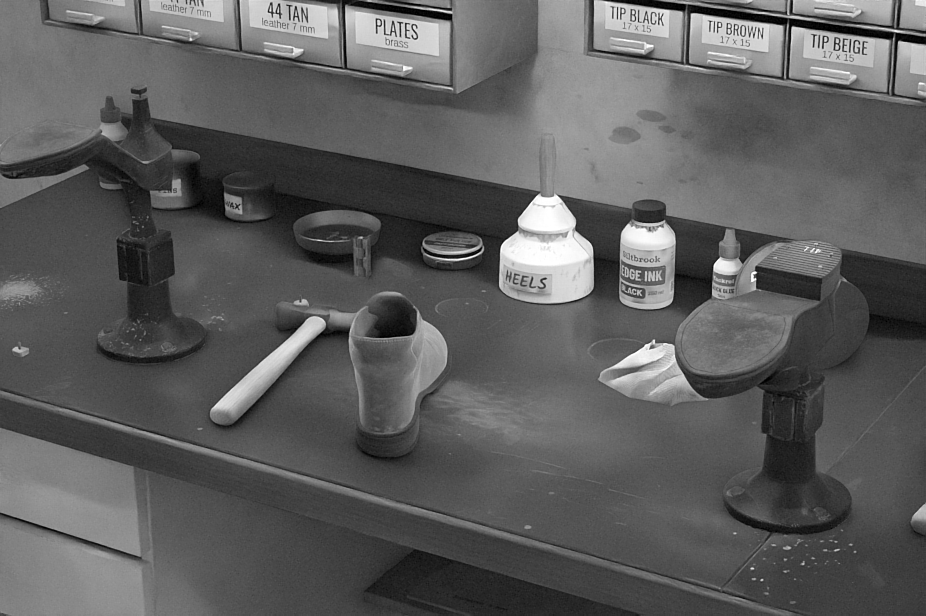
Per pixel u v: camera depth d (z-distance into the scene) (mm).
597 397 2227
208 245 2651
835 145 2398
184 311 2453
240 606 2495
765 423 1959
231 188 2715
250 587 2507
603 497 2019
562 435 2144
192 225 2718
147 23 2611
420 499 2018
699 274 2528
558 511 1994
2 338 2384
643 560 1906
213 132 2854
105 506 2301
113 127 2820
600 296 2486
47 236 2685
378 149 2739
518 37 2506
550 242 2457
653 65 2291
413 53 2418
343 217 2664
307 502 2066
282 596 2575
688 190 2519
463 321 2419
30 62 3007
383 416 2080
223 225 2717
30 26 2983
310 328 2343
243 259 2605
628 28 2295
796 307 1853
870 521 1971
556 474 2064
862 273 2415
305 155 2780
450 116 2661
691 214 2528
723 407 2202
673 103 2488
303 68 2504
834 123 2389
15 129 3070
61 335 2391
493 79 2608
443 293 2498
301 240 2584
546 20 2539
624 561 1906
